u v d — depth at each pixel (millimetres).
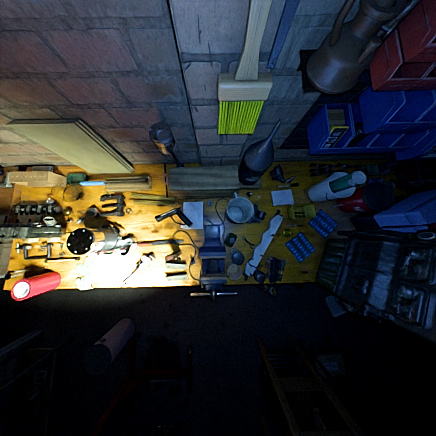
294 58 284
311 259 633
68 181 670
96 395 1299
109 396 1298
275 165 699
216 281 457
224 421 1272
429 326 290
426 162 676
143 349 1356
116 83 325
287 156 664
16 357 1196
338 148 395
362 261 450
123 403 1290
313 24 238
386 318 353
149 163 702
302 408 911
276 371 1259
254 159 449
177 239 644
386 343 1368
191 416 1277
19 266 625
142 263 604
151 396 1299
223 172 534
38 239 640
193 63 228
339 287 484
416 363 1344
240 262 519
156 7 215
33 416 1157
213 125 363
